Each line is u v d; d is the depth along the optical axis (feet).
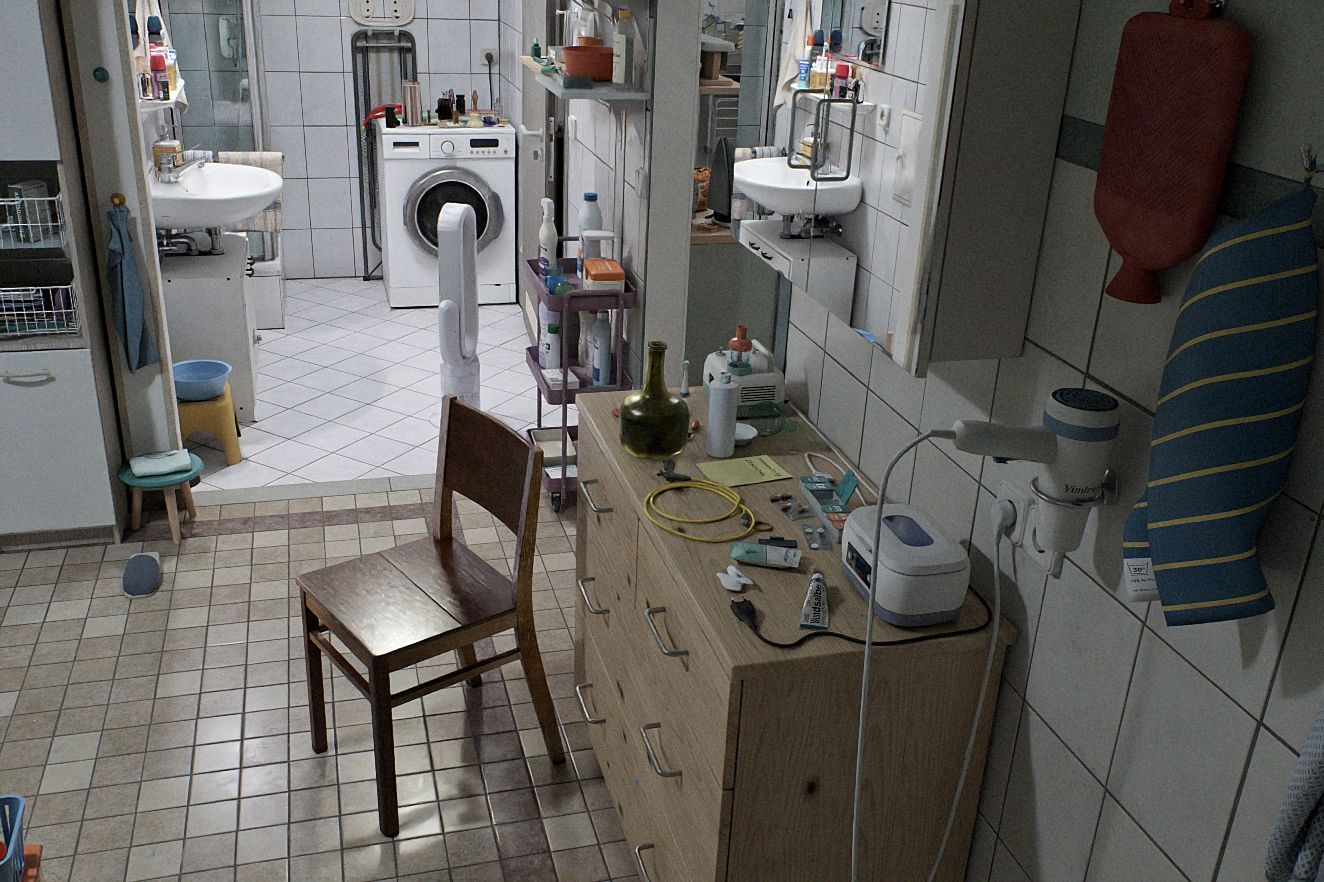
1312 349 3.904
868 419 7.268
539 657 8.635
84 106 10.887
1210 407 3.941
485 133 18.204
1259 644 4.301
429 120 18.323
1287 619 4.168
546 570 11.749
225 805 8.533
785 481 7.200
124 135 11.068
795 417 8.127
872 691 5.740
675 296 12.075
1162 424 4.192
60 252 11.641
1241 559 3.941
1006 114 5.114
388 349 17.286
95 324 11.346
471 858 8.164
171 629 10.534
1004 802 6.068
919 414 6.644
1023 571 5.745
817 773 5.850
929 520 6.014
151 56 13.272
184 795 8.609
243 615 10.779
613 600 7.707
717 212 12.758
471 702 9.754
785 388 8.540
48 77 10.058
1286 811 3.631
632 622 7.247
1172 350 4.202
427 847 8.242
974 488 6.130
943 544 5.778
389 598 8.351
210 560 11.636
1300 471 4.064
